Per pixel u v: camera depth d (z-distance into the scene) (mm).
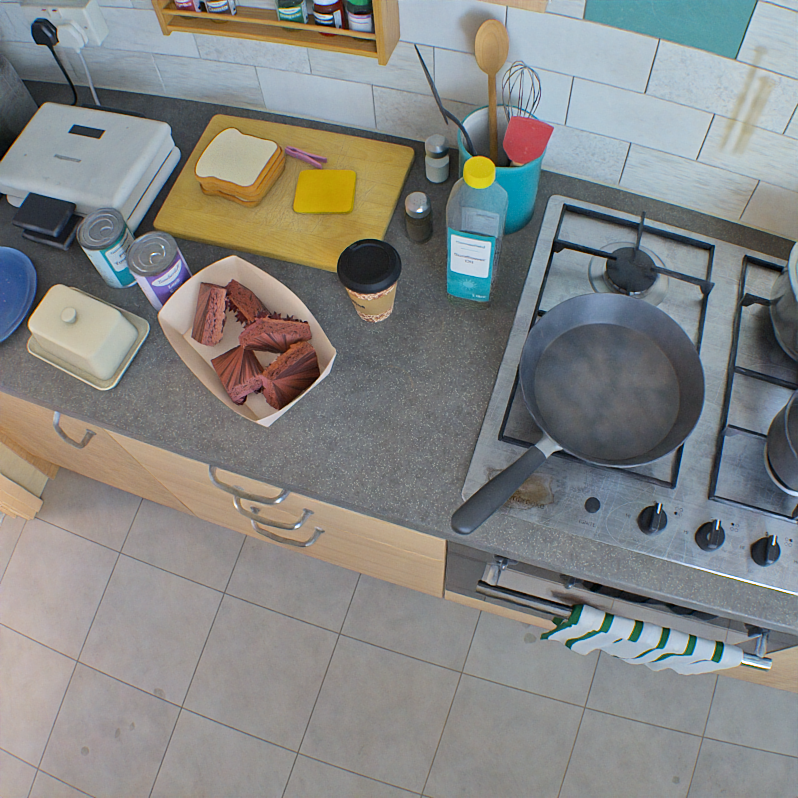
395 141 1218
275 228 1138
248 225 1143
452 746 1676
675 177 1095
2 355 1099
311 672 1761
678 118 988
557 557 941
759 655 1050
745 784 1586
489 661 1751
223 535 1905
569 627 1131
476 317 1080
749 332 1045
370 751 1680
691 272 1089
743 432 946
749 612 895
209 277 1078
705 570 918
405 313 1088
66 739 1707
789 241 1111
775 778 1584
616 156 1102
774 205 1064
